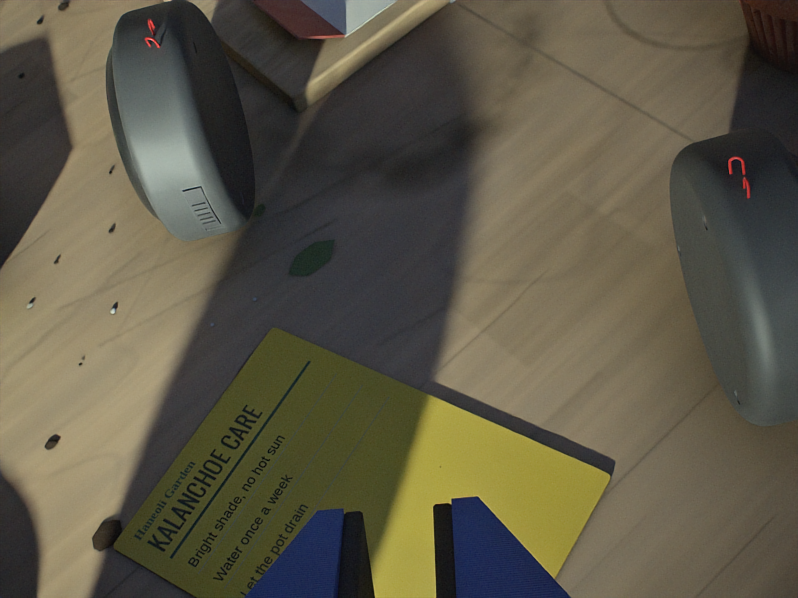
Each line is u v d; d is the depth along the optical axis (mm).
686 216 410
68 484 477
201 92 473
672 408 439
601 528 419
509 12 570
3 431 498
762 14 486
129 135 465
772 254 362
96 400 497
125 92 464
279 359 486
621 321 464
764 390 376
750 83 515
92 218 554
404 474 446
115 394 496
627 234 485
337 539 127
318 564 123
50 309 530
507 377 461
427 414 457
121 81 465
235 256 523
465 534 125
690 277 434
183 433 479
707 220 376
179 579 442
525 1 572
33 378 510
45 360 514
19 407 503
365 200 525
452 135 534
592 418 444
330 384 474
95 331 517
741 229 365
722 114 509
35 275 543
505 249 494
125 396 495
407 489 442
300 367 482
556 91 536
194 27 486
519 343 468
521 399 454
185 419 482
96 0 642
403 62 567
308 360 483
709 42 532
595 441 438
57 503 473
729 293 372
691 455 427
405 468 447
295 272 510
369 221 518
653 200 492
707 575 402
